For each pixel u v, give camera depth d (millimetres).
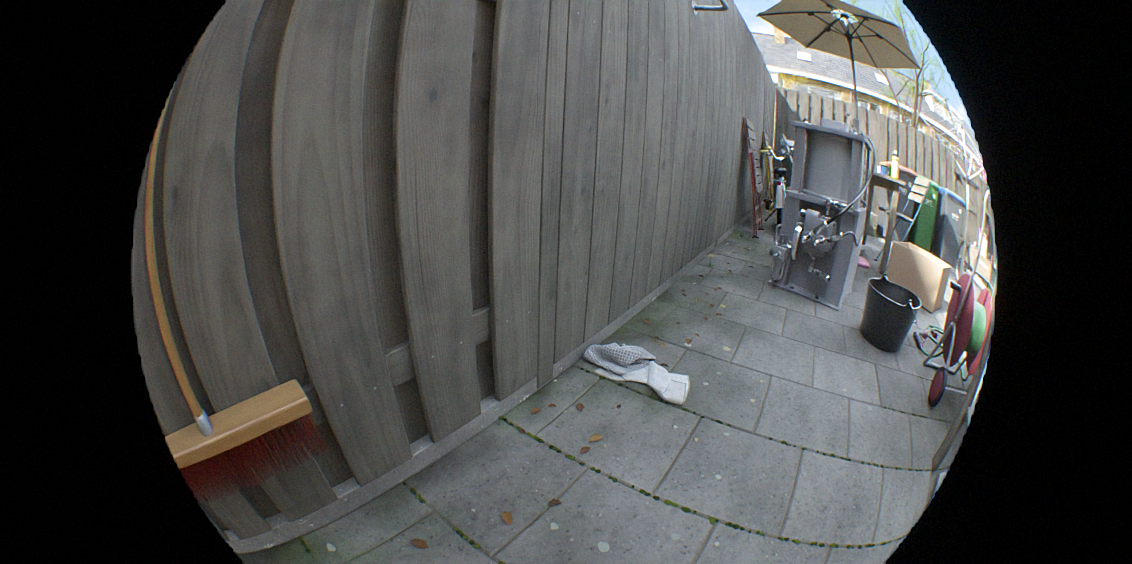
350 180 440
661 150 1250
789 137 4549
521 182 726
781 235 1611
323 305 446
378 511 534
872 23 1514
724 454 729
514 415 862
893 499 408
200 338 272
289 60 299
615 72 897
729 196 2419
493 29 591
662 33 1071
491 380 851
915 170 3265
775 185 4906
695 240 1870
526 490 648
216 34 153
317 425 486
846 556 335
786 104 4433
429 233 579
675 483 662
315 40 318
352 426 514
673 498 624
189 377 264
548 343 949
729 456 721
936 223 2912
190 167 220
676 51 1194
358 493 535
